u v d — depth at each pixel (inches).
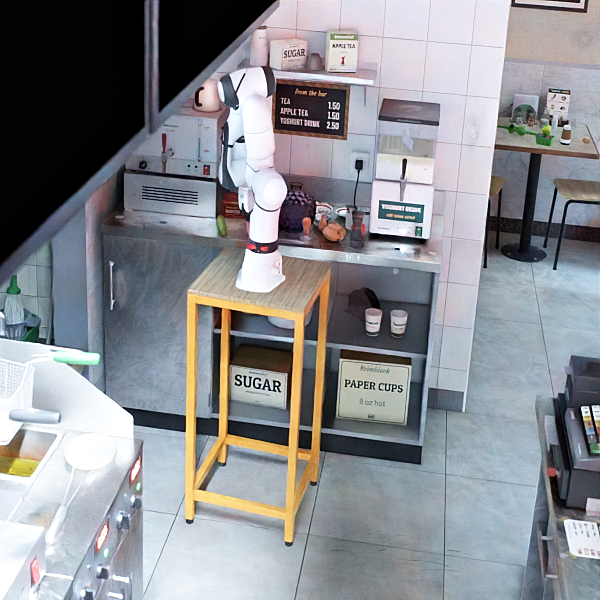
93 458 112.64
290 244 173.13
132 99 45.79
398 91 185.13
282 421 185.78
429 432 195.97
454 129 185.81
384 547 164.06
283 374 187.28
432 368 201.53
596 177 287.15
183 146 178.93
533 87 281.87
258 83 150.08
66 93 37.46
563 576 99.66
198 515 168.78
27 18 33.29
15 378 114.44
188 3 54.40
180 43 53.47
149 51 48.65
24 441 117.75
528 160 288.50
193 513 166.43
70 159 38.50
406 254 172.07
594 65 277.28
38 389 116.94
